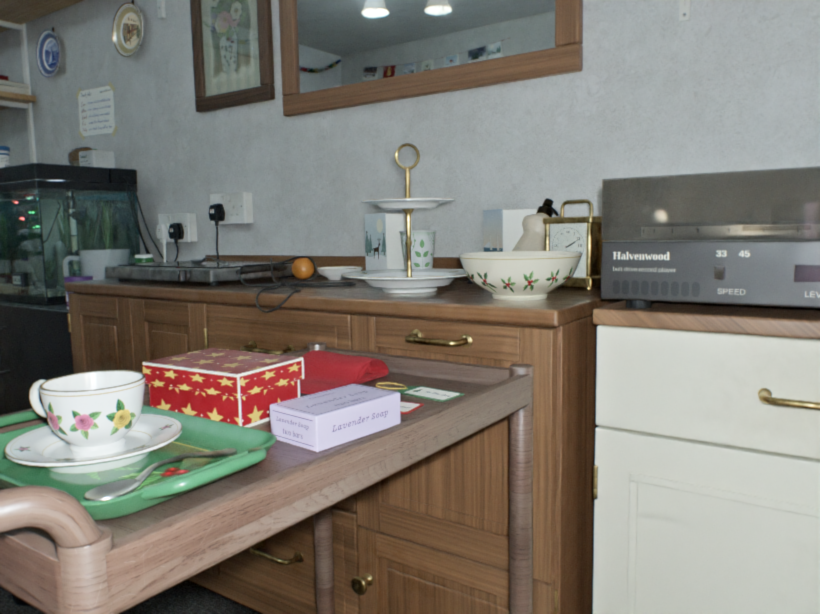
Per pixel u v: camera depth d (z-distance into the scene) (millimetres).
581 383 1013
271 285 1394
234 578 1394
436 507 1085
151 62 2082
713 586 887
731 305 937
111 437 587
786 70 1121
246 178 1893
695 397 875
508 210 1354
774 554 840
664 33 1224
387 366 980
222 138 1933
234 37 1845
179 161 2055
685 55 1207
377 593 1169
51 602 389
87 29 2260
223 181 1949
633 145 1276
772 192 1151
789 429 816
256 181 1871
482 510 1029
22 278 1927
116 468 576
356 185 1670
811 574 819
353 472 567
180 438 658
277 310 1238
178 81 2018
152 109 2104
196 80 1938
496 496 1012
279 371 739
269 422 726
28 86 2463
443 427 680
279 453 624
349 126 1663
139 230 2068
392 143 1594
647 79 1249
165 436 605
